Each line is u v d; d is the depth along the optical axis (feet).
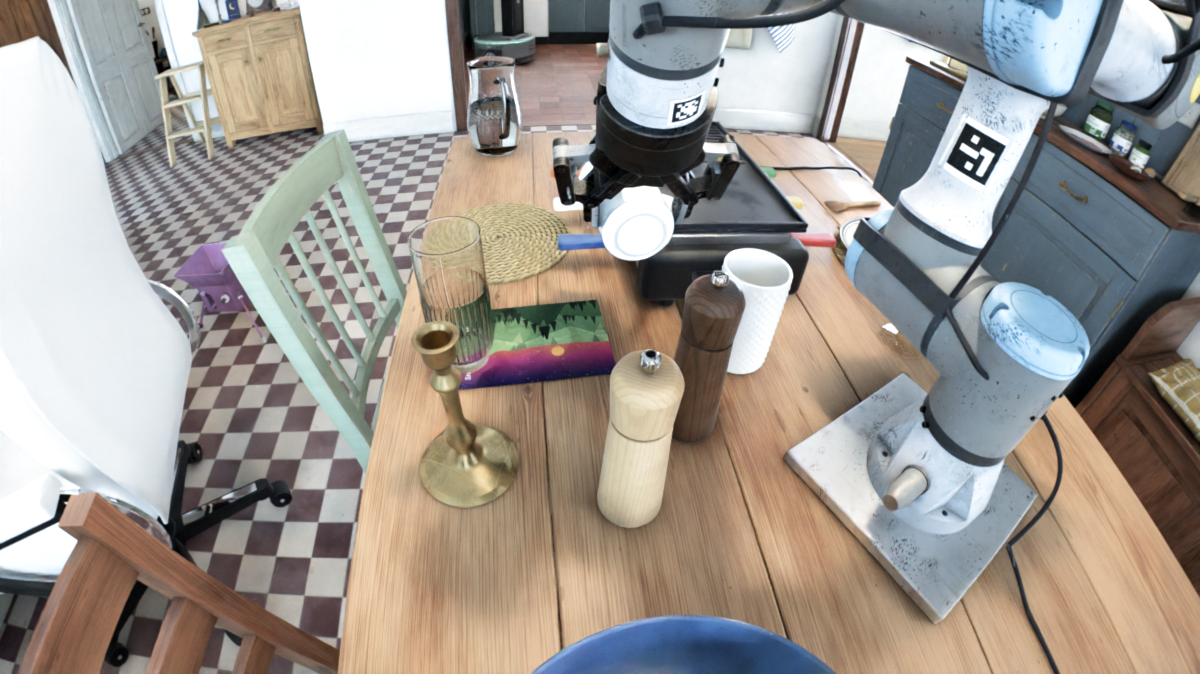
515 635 1.121
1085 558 1.190
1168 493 2.834
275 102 9.663
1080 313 3.771
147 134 11.773
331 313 2.440
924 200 1.162
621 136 0.961
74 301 1.773
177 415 2.579
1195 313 3.087
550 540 1.319
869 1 0.564
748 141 3.544
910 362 1.870
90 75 8.974
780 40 9.237
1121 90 0.602
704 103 0.910
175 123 12.351
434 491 1.388
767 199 2.122
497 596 1.193
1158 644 0.923
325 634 3.110
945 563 1.195
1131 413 3.308
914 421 1.294
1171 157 3.288
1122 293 3.265
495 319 1.968
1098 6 0.342
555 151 1.148
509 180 2.886
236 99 9.385
